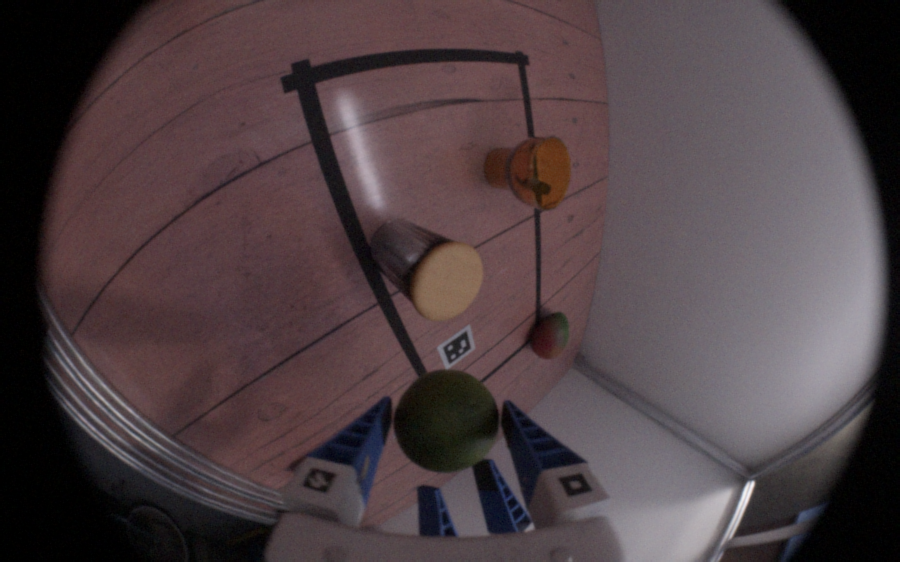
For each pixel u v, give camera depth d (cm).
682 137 32.9
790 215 18.0
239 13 6.2
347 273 24.6
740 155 23.7
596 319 82.4
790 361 22.7
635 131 41.2
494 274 39.9
